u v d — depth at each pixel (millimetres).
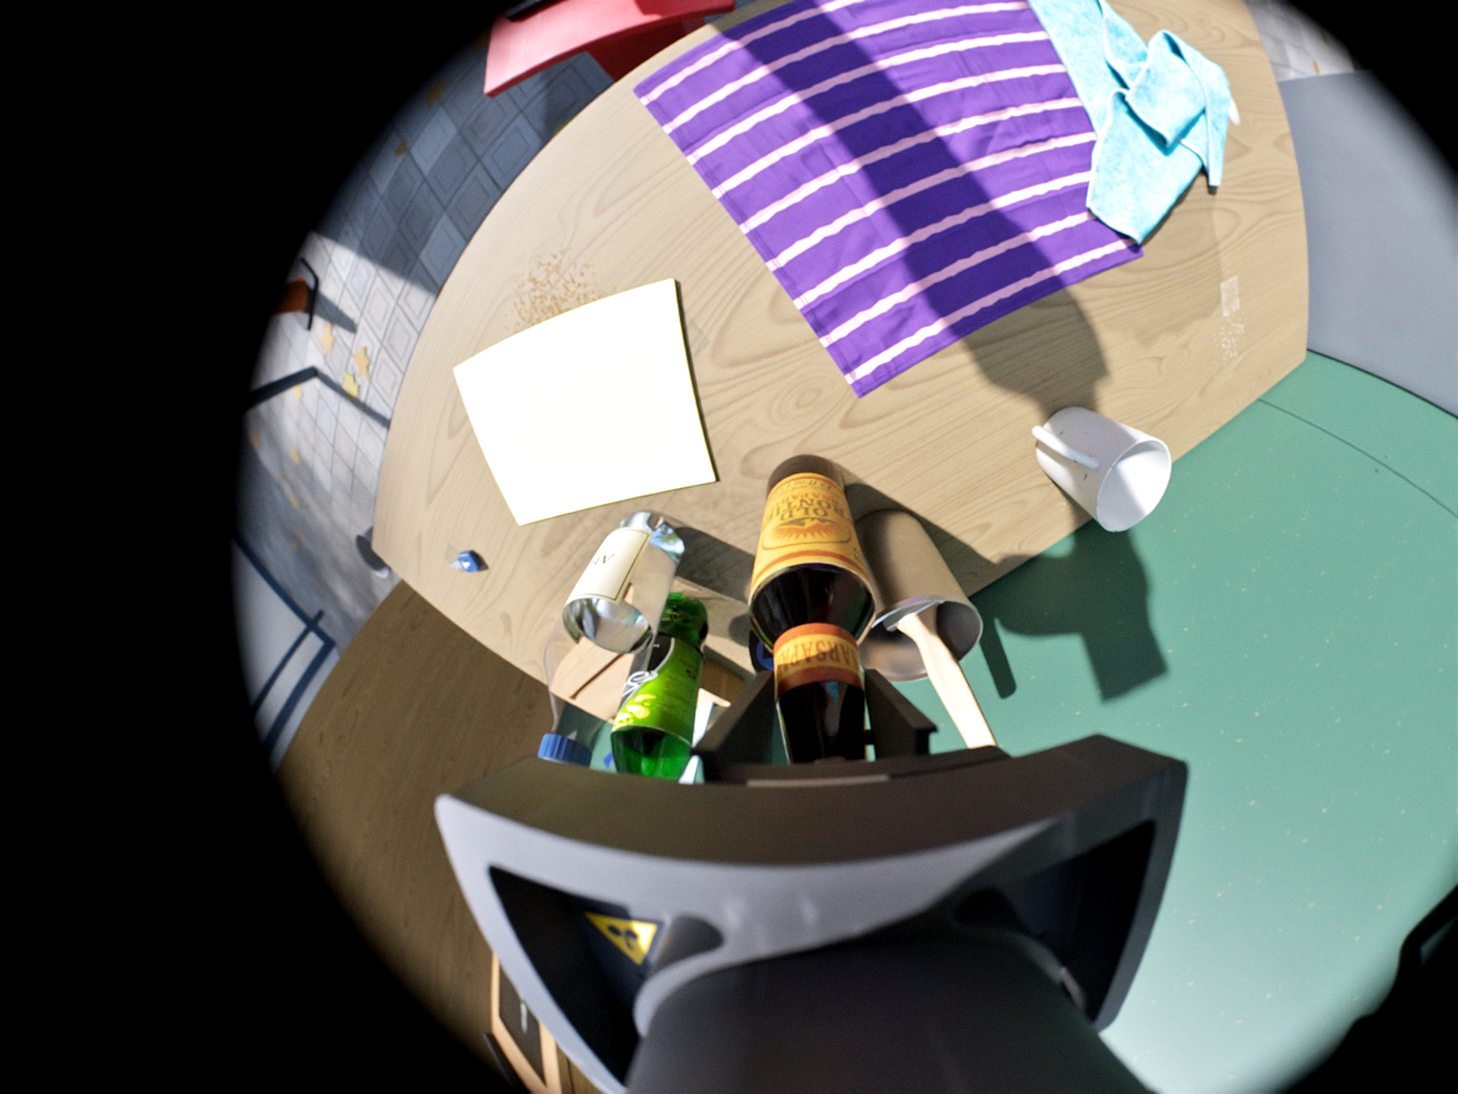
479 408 142
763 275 174
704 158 114
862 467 275
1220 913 98
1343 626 154
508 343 130
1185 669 231
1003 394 264
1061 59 89
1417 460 136
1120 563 329
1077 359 256
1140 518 257
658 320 167
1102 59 83
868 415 250
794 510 184
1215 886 114
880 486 289
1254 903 88
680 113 87
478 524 189
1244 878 105
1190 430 334
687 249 149
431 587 192
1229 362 286
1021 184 161
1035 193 166
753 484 259
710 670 352
